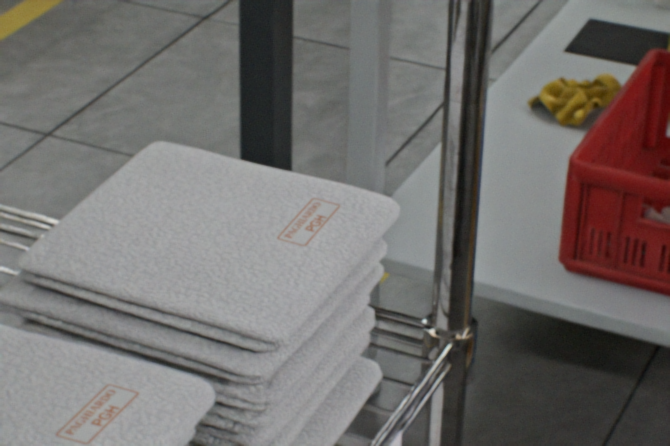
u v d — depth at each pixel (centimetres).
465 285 99.6
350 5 370.7
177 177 93.3
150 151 95.9
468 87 93.0
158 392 77.1
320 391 91.8
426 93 334.2
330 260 87.0
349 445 238.2
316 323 85.8
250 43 220.3
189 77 338.3
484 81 93.3
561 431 241.9
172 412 76.0
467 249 98.3
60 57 345.0
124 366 78.9
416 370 254.0
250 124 226.3
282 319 82.4
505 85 281.6
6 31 355.3
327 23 362.2
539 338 261.9
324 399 92.4
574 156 224.5
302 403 88.8
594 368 255.4
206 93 332.3
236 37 355.1
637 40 297.1
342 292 88.3
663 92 256.3
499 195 249.9
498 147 262.8
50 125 319.3
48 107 325.7
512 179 254.1
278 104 224.8
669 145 259.9
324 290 85.1
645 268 226.5
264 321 82.1
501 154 260.8
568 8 309.6
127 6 367.8
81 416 75.0
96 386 77.2
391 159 311.0
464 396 104.2
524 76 284.7
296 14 366.0
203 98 330.4
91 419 74.8
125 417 75.3
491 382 251.8
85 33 355.3
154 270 85.6
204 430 86.0
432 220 243.3
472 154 95.2
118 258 86.4
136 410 75.8
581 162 223.1
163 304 83.4
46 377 77.8
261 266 86.2
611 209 224.7
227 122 321.9
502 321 265.7
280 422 86.8
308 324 85.3
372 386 95.8
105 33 355.5
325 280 85.7
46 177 302.2
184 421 75.8
